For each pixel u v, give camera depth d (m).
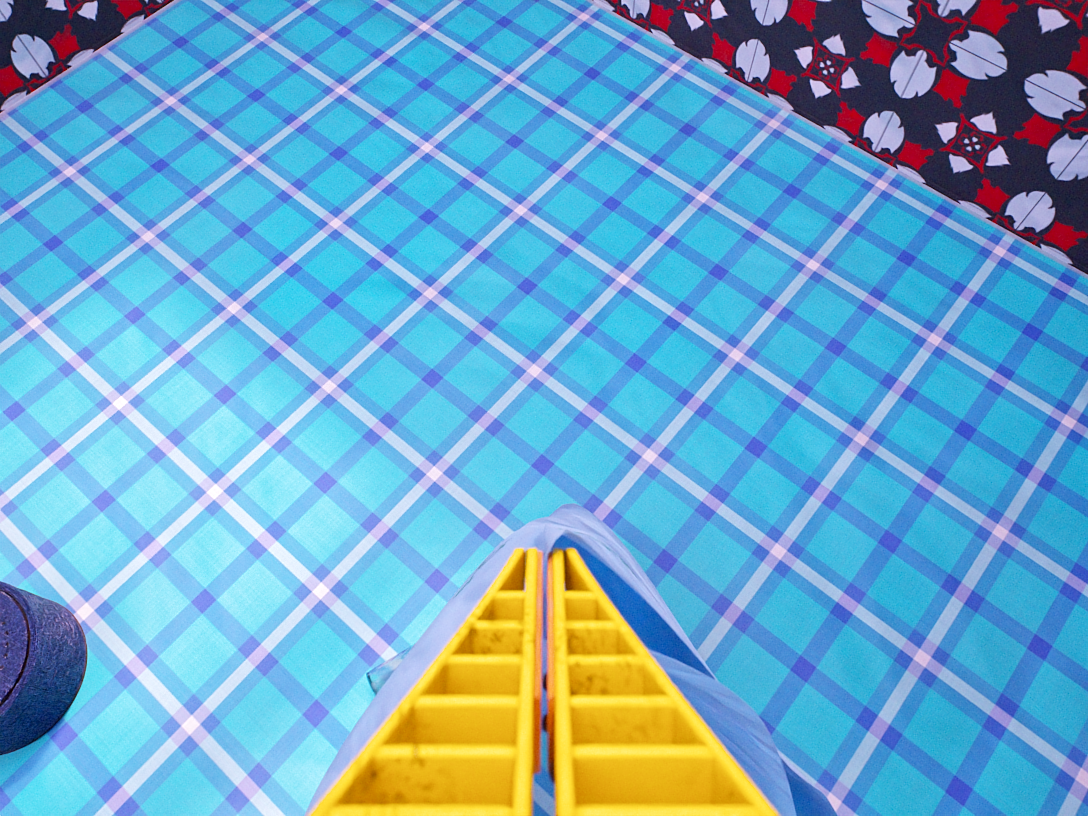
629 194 0.578
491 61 0.638
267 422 0.500
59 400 0.507
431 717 0.102
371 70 0.634
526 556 0.150
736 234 0.562
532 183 0.583
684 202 0.575
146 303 0.539
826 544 0.464
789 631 0.443
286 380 0.513
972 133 0.529
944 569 0.458
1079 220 0.522
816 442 0.493
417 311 0.535
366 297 0.540
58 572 0.459
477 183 0.583
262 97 0.622
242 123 0.610
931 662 0.435
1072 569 0.457
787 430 0.496
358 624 0.445
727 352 0.521
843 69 0.558
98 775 0.412
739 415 0.501
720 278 0.546
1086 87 0.462
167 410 0.504
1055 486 0.479
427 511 0.474
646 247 0.558
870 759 0.414
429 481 0.482
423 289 0.543
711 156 0.594
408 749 0.092
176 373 0.515
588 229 0.565
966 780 0.410
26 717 0.399
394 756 0.091
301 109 0.616
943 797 0.407
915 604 0.449
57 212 0.573
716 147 0.598
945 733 0.420
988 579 0.455
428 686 0.106
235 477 0.484
